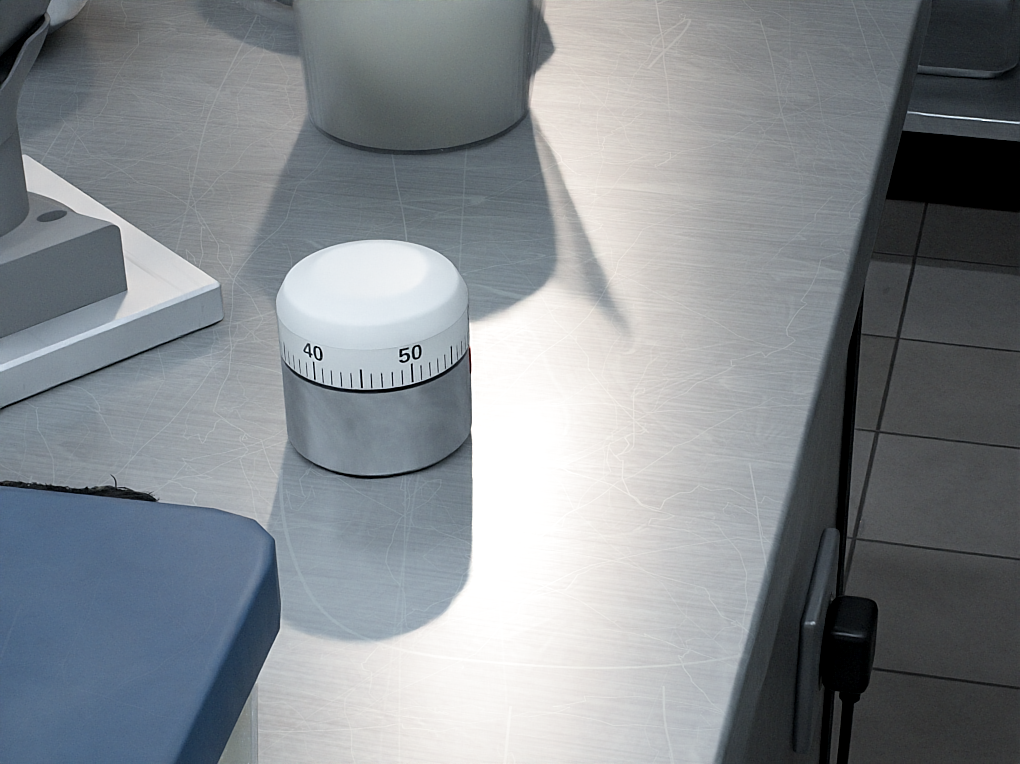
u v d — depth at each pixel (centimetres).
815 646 108.5
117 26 106.4
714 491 72.2
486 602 67.5
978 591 214.7
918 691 202.2
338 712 63.3
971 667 204.9
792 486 72.5
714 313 81.9
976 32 273.5
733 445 74.5
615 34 104.2
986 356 251.7
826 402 80.1
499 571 68.8
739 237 86.9
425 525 71.0
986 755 194.6
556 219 88.5
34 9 79.8
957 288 265.0
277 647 65.8
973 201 284.0
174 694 50.4
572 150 93.8
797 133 94.7
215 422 76.4
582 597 67.6
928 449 235.9
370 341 70.4
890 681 203.6
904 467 233.1
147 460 74.5
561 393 77.5
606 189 90.6
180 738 49.1
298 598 67.8
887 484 230.5
